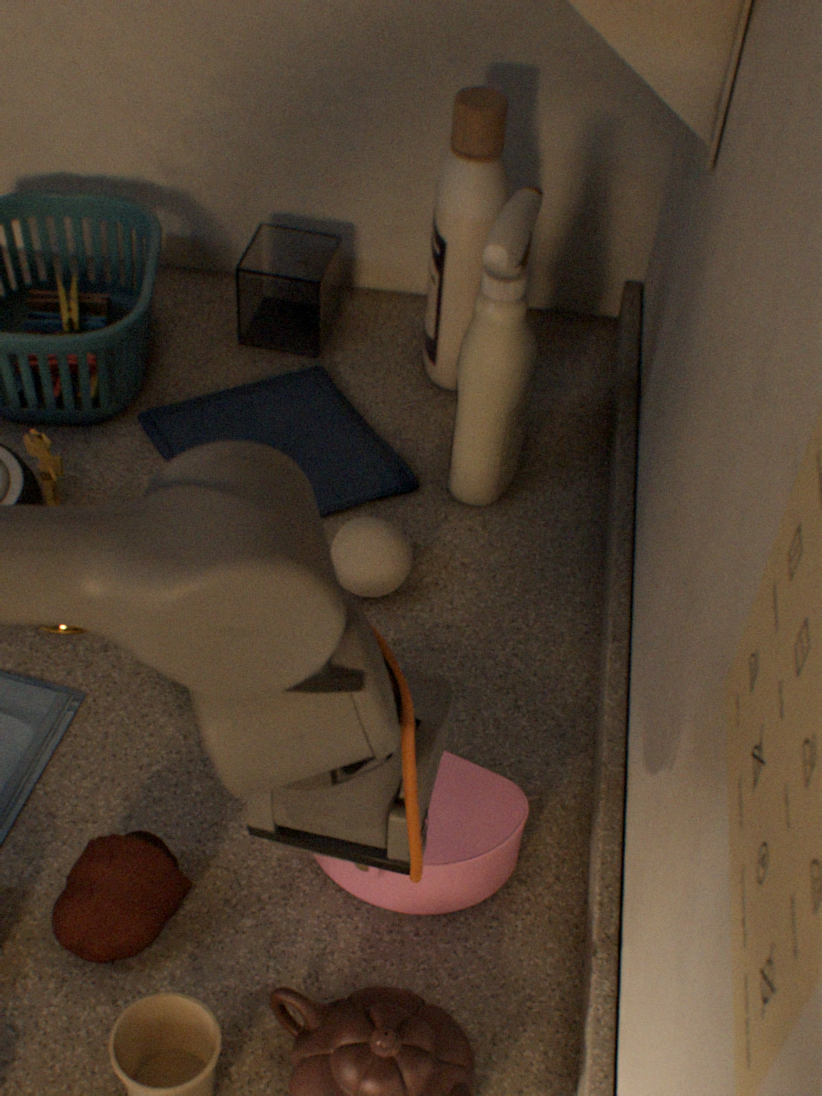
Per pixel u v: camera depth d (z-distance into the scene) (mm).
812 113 603
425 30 1164
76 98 1249
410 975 878
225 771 534
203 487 480
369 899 905
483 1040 852
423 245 1312
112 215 1256
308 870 925
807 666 475
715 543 707
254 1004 861
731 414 710
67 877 874
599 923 861
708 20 844
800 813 458
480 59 1176
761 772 525
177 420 1196
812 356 538
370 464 1171
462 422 1103
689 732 709
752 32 818
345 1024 790
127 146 1277
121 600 464
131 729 994
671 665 803
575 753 998
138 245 1260
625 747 972
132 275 1289
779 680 515
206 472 485
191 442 1179
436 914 908
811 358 540
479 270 1163
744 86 821
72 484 1155
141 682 1022
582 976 883
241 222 1320
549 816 961
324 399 1224
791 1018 435
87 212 1257
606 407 1251
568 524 1150
